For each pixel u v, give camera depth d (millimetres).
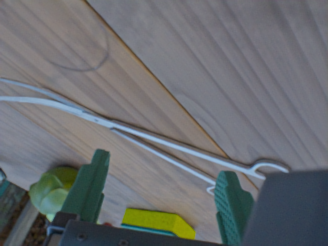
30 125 305
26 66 212
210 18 131
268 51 136
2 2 164
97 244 113
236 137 204
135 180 347
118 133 246
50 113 266
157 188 346
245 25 128
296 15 117
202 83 168
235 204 168
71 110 238
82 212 141
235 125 192
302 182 50
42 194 340
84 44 172
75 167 378
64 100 231
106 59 177
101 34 161
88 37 166
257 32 129
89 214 141
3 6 167
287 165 213
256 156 216
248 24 127
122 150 285
